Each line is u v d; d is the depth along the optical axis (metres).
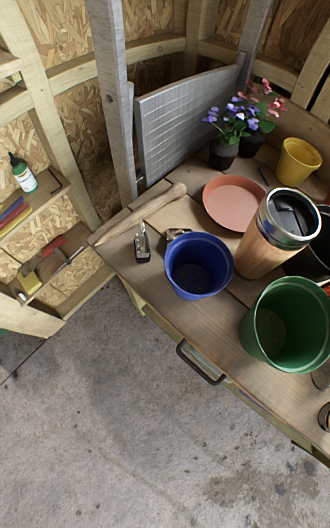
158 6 0.400
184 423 0.997
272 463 0.874
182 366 1.114
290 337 0.348
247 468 0.873
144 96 0.307
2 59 0.241
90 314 1.210
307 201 0.265
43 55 0.329
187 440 0.959
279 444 0.922
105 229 0.440
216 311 0.381
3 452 0.858
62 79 0.353
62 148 0.497
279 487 0.819
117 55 0.194
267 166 0.522
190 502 0.799
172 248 0.340
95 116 0.573
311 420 0.299
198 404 1.037
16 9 0.235
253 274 0.366
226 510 0.783
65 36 0.329
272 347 0.354
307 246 0.305
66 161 0.536
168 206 0.463
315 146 0.455
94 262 1.173
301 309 0.323
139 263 0.413
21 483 0.808
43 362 1.097
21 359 1.094
